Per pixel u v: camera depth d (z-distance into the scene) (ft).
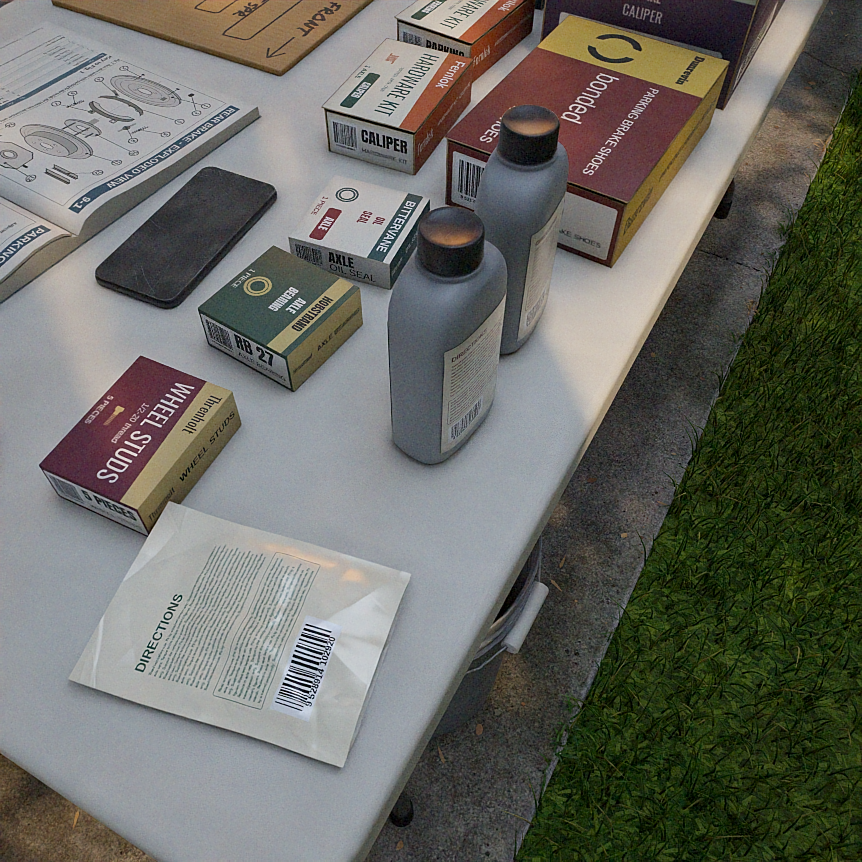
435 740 3.712
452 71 2.342
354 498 1.629
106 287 1.981
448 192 2.158
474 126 2.062
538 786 3.600
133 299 1.958
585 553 4.303
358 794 1.295
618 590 4.178
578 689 3.864
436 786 3.593
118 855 3.409
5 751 1.341
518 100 2.137
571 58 2.269
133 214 2.149
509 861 3.419
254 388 1.797
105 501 1.517
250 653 1.371
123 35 2.703
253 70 2.585
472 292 1.359
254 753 1.331
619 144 2.025
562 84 2.188
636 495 4.528
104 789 1.294
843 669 3.974
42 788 3.562
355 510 1.612
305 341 1.730
